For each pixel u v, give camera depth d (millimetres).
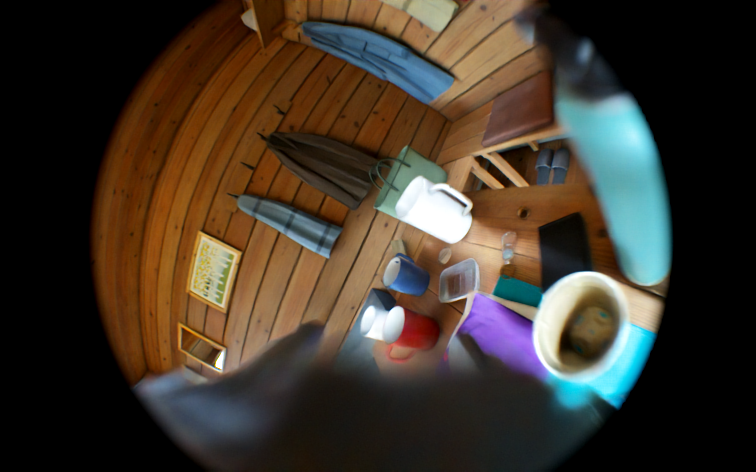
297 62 984
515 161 1191
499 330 251
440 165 1238
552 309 154
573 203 218
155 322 904
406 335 344
